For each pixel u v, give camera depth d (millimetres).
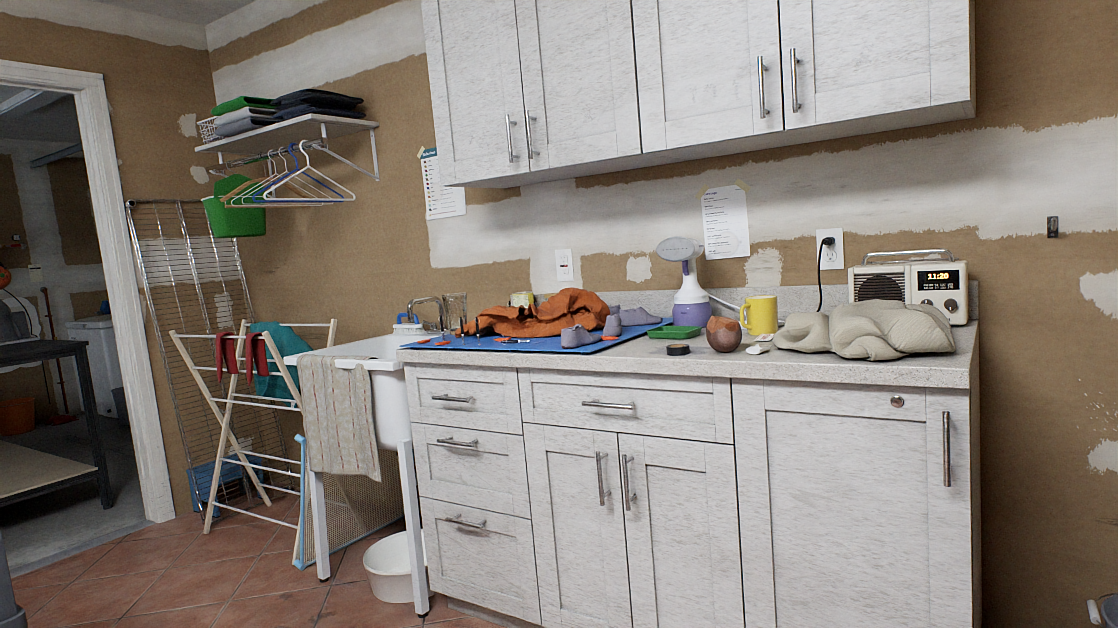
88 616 2317
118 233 2984
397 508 2878
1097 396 1535
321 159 2972
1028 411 1614
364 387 2090
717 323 1478
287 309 3290
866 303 1417
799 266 1869
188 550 2795
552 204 2308
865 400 1279
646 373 1514
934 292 1562
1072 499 1591
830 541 1366
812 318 1387
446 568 2051
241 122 2620
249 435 3513
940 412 1209
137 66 3067
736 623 1506
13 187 5479
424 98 2570
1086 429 1555
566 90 1840
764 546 1440
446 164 2119
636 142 1735
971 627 1233
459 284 2612
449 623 2079
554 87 1860
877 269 1624
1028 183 1548
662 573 1608
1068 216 1516
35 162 5553
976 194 1609
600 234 2217
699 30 1607
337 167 2919
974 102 1496
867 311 1377
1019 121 1540
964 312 1535
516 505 1835
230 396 3036
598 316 1963
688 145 1657
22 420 5296
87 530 3118
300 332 3257
